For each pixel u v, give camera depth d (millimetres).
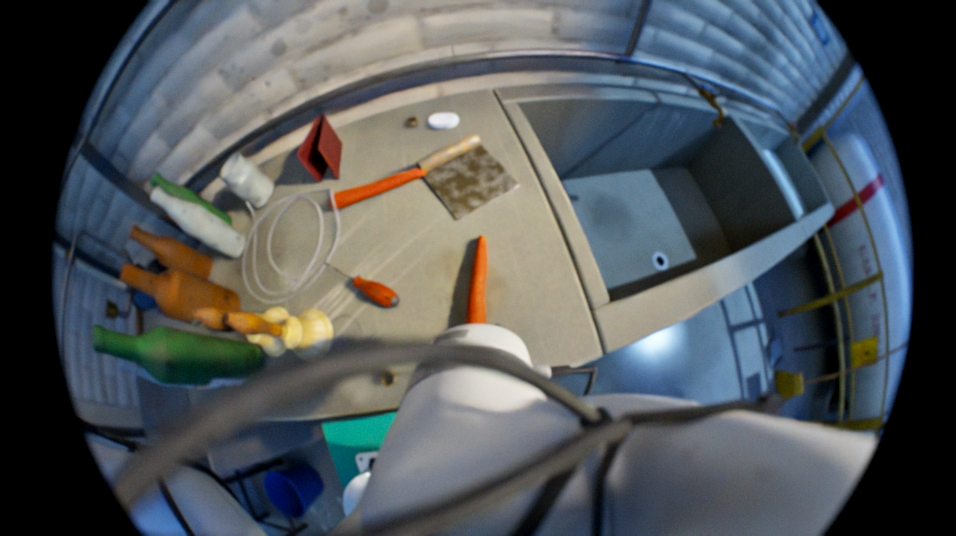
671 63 432
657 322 322
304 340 282
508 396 91
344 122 473
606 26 351
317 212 393
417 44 358
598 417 61
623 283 701
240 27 156
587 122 568
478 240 353
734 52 324
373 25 292
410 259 360
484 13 318
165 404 308
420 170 390
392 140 440
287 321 275
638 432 51
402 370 312
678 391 992
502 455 61
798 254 1055
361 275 354
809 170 536
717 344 1050
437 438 69
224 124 311
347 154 435
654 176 832
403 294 344
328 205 397
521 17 335
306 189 413
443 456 62
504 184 394
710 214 780
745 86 449
